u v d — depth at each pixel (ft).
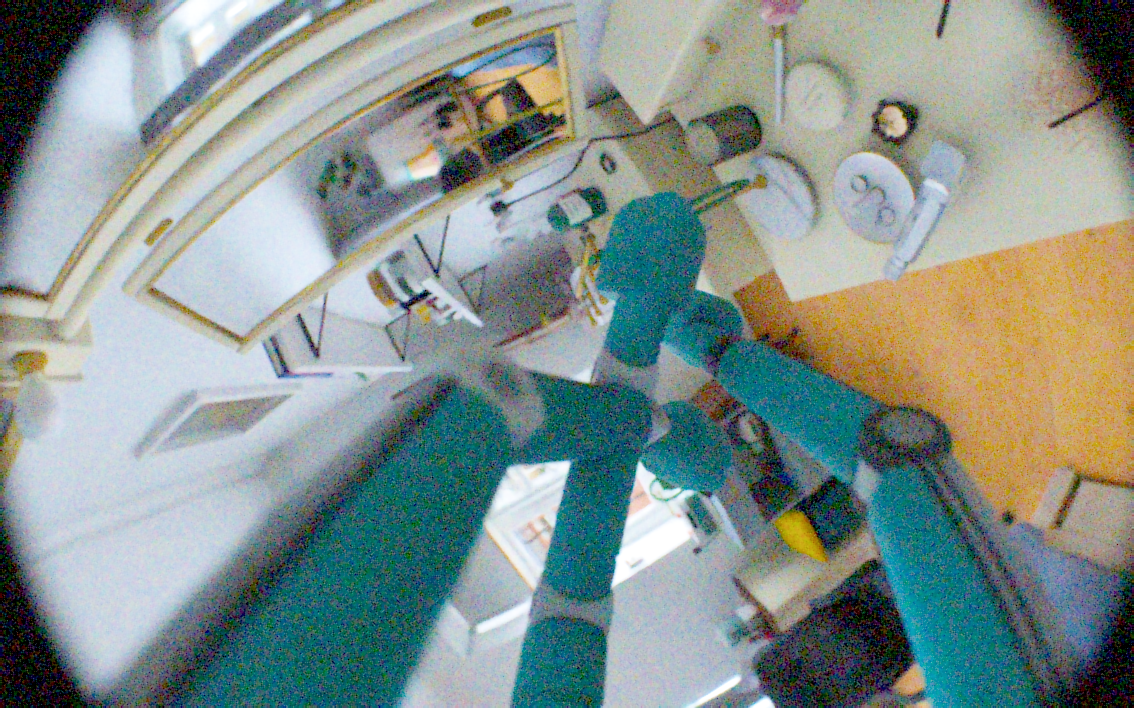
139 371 1.304
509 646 5.871
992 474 2.769
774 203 1.373
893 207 0.913
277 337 1.747
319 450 5.513
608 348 0.263
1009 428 2.419
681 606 6.258
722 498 5.047
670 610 6.232
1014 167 0.495
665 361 6.418
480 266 3.731
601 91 1.838
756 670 4.096
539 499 6.969
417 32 0.694
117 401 1.288
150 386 1.483
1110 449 1.296
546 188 2.566
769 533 6.472
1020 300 1.923
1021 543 1.716
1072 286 1.404
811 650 3.902
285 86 0.621
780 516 5.143
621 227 0.263
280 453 5.396
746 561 6.415
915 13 0.476
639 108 1.425
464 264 3.408
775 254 1.626
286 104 0.652
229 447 3.555
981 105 0.487
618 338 0.258
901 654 3.146
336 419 5.561
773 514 5.224
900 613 2.844
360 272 2.304
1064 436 1.781
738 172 1.517
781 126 1.144
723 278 1.916
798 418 0.194
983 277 2.205
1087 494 1.442
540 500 6.971
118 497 2.096
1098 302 1.216
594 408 0.196
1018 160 0.475
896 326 3.493
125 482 2.027
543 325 4.306
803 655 3.924
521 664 0.167
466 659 5.769
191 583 2.719
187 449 2.439
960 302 2.555
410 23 0.665
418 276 1.851
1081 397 1.547
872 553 5.278
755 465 6.631
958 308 2.604
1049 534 1.563
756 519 5.082
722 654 6.382
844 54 0.739
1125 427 1.134
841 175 1.009
